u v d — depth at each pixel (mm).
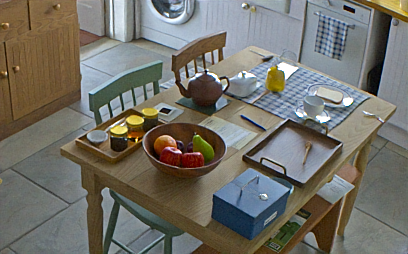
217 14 3965
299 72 2570
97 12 4574
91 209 2326
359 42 3268
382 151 3433
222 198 1767
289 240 2211
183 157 1936
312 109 2210
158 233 2943
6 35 3209
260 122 2251
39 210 3107
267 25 3715
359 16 3160
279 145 2121
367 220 2961
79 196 3178
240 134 2187
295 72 2569
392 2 3053
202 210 1873
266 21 3703
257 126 2227
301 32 3539
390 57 3154
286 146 2116
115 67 4282
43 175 3328
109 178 2039
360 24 3191
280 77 2385
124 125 2243
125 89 2338
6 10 3116
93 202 2290
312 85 2444
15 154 3493
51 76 3624
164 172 1942
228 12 3887
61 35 3506
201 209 1877
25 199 3179
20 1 3132
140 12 4511
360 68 3365
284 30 3638
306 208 2346
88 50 4520
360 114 2304
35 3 3233
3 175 3346
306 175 1984
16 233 2984
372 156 3392
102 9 4548
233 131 2203
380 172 3271
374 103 2378
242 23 3855
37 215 3078
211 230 1803
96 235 2406
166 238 2359
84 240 2927
